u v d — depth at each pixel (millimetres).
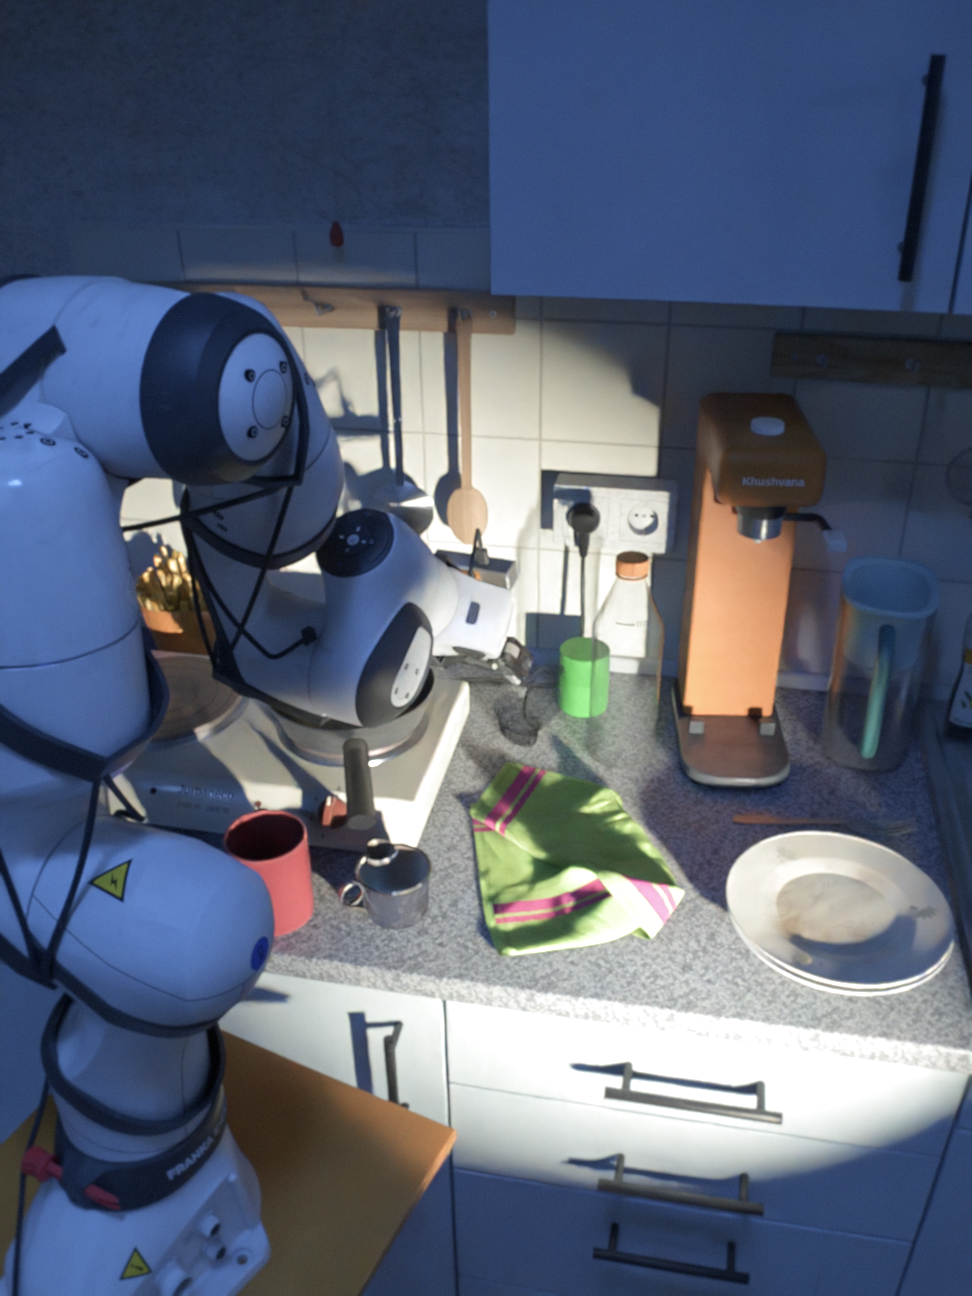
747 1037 1028
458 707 1373
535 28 905
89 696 611
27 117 1345
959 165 891
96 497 594
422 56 1225
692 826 1262
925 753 1371
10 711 598
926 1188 1115
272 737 1315
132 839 688
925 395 1289
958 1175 1097
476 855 1225
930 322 1248
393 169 1292
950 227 915
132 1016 671
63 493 574
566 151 948
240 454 608
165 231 1376
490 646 1040
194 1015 661
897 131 889
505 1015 1110
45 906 665
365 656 937
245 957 665
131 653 633
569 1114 1166
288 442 739
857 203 921
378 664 937
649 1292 1298
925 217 916
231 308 593
